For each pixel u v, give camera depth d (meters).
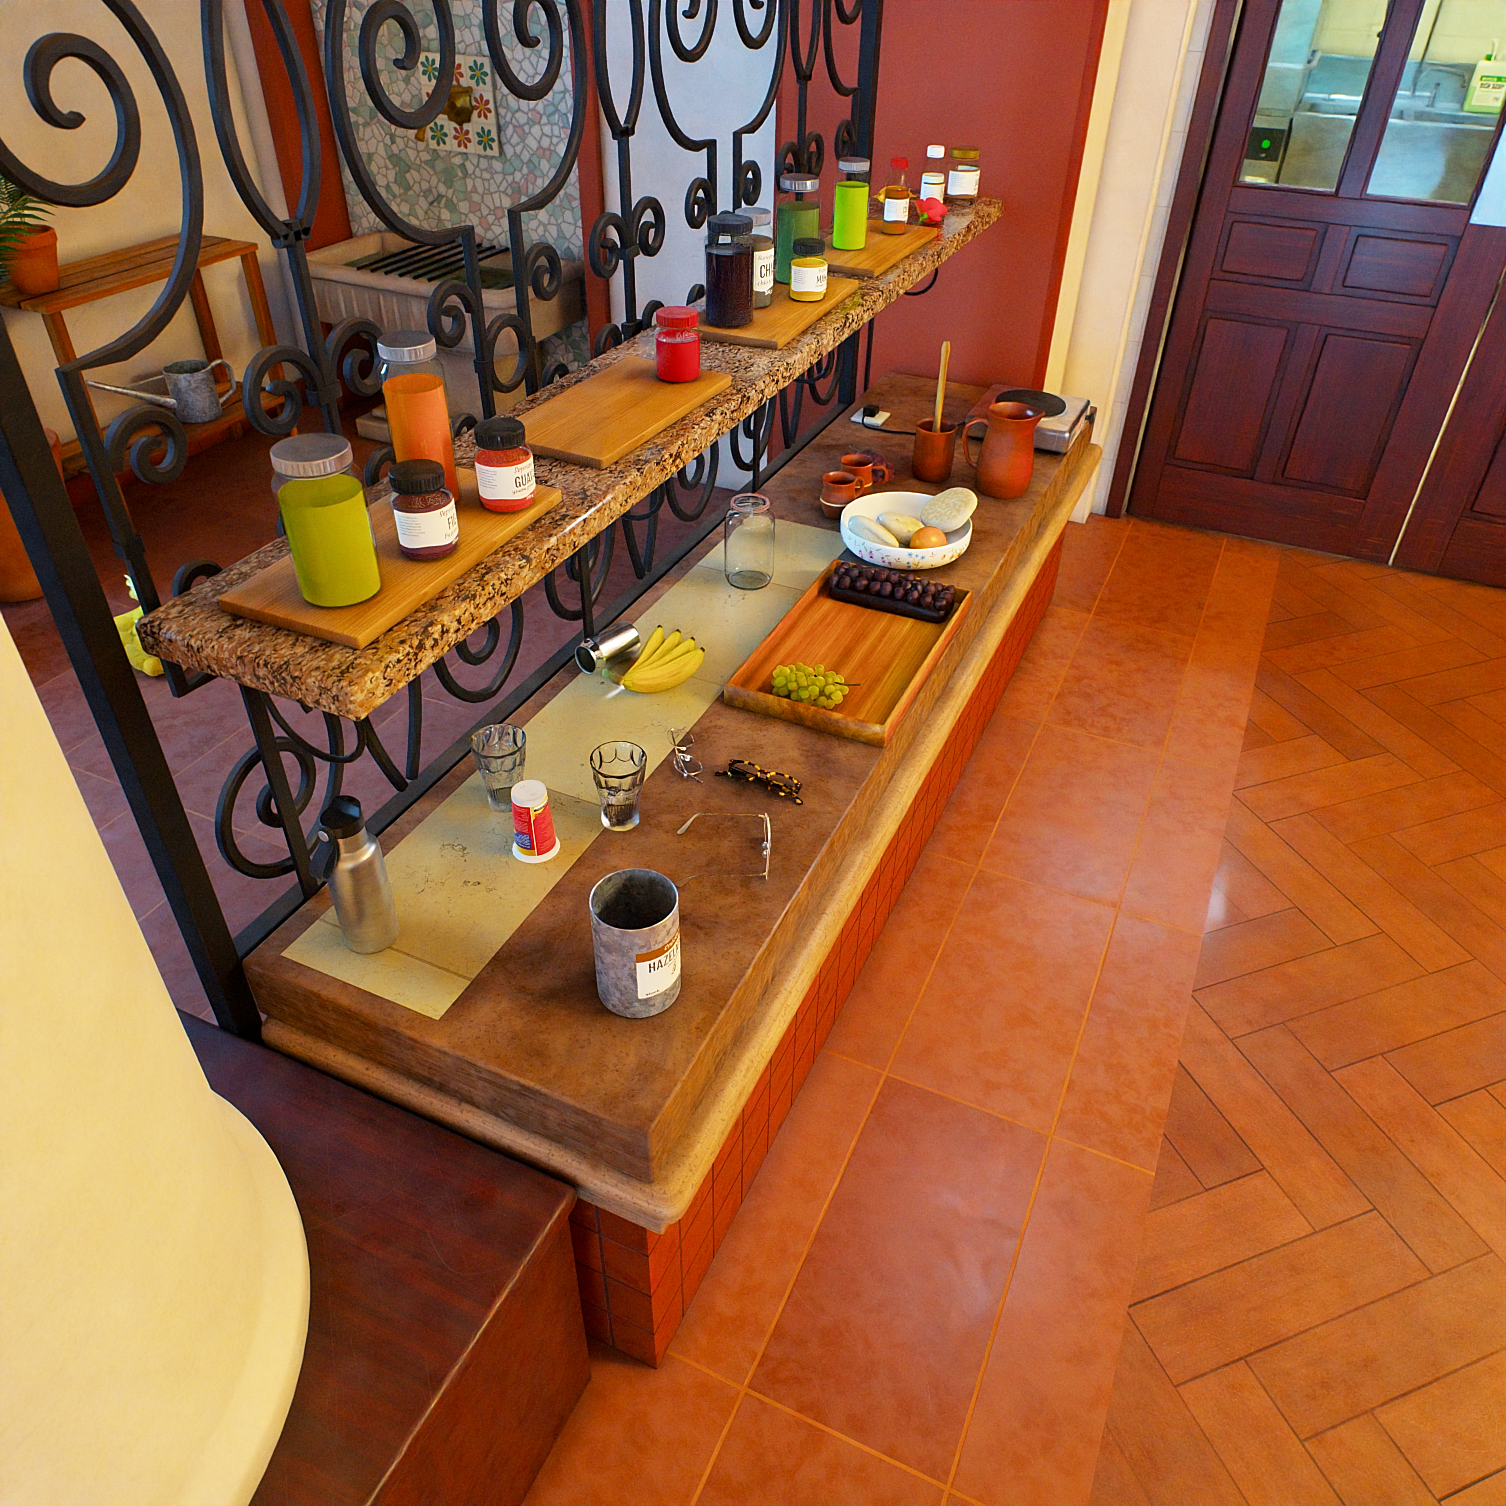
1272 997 2.301
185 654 1.223
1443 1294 1.819
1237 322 3.560
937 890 2.528
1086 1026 2.234
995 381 3.325
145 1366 0.989
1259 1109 2.089
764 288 2.083
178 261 1.201
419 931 1.572
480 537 1.366
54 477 1.118
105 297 3.849
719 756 1.898
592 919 1.394
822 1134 2.032
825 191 3.233
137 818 1.362
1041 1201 1.936
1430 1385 1.708
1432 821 2.745
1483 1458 1.630
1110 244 3.476
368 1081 1.521
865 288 2.282
